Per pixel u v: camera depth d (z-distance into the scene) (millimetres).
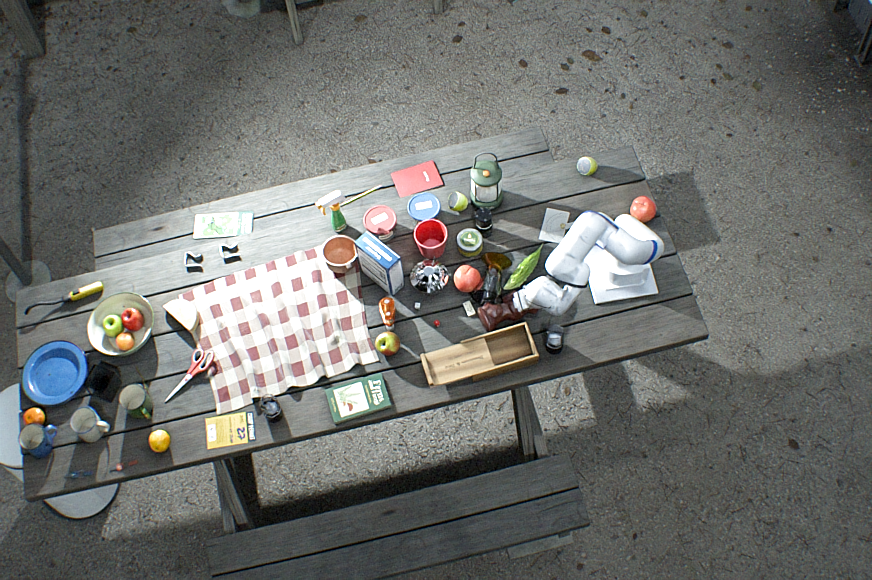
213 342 3180
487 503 3188
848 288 3992
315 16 4912
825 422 3709
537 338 3127
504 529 3141
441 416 3819
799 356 3854
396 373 3094
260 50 4819
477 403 3838
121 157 4539
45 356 3169
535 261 3234
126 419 3061
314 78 4704
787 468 3629
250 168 4459
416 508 3192
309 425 3022
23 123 4689
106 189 4451
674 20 4778
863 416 3709
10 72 4872
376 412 3033
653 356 3894
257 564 3124
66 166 4534
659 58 4658
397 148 4463
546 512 3161
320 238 3356
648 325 3128
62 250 4299
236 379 3111
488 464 3713
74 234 4338
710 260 4095
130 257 3732
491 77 4646
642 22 4779
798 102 4489
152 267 3336
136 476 2977
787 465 3635
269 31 4875
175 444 3012
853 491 3563
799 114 4454
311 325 3192
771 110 4472
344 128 4541
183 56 4834
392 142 4485
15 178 4520
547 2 4875
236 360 3143
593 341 3111
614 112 4506
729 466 3649
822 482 3591
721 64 4623
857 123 4414
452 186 3432
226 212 3809
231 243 3366
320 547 3143
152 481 3742
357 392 3050
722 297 4006
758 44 4674
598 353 3090
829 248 4092
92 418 3065
